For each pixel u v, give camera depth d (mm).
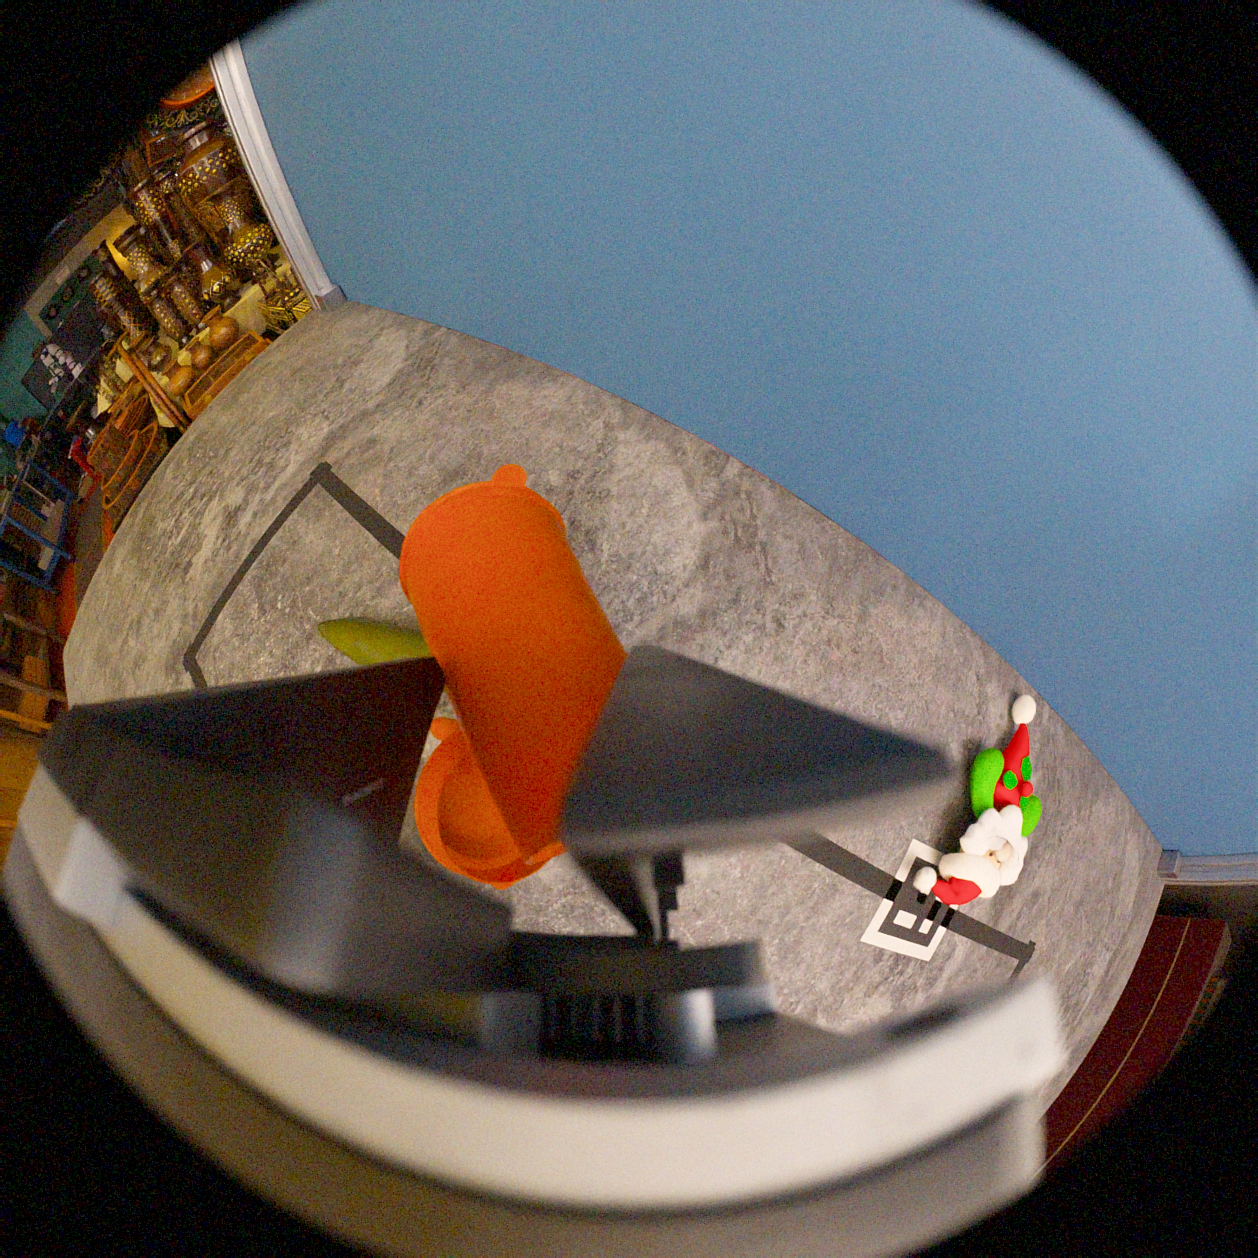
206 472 316
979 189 67
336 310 423
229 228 496
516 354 364
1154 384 63
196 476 314
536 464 315
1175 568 99
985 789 216
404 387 348
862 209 111
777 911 214
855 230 123
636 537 296
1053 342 97
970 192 71
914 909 209
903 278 129
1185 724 125
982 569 234
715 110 95
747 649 272
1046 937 182
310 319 421
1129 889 179
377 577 278
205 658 244
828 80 58
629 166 145
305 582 274
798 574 292
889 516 265
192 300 561
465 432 326
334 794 61
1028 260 77
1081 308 73
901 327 152
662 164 137
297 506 298
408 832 220
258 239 610
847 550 302
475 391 344
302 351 387
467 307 335
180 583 266
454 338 377
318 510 297
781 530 304
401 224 251
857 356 185
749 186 130
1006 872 182
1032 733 254
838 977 194
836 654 273
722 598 283
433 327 387
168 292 494
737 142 109
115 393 644
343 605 269
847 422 227
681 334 247
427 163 174
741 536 300
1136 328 55
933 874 196
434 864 215
